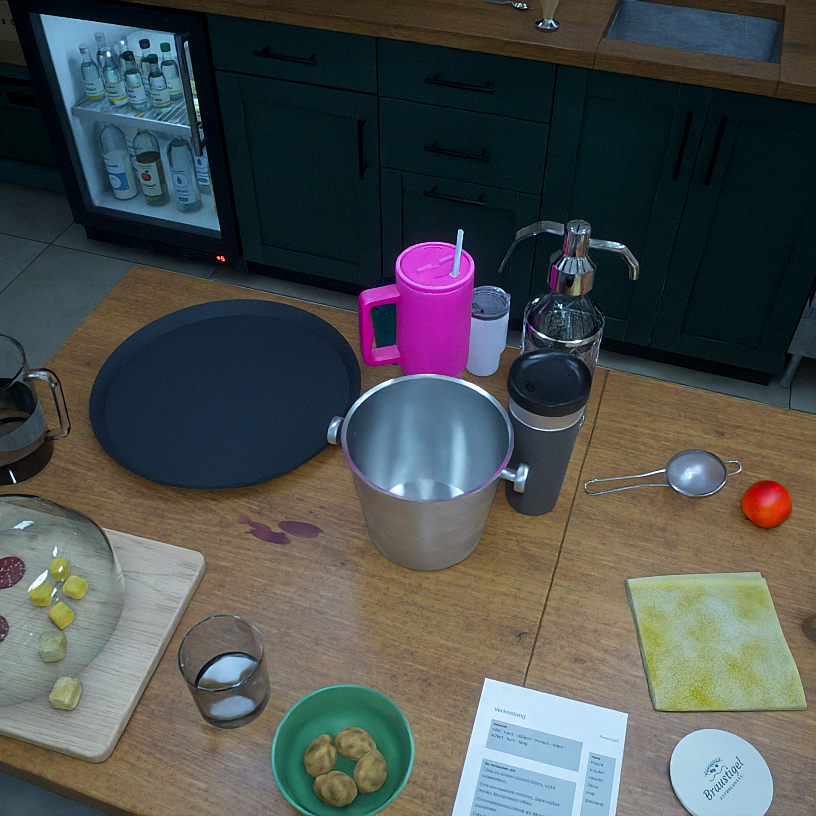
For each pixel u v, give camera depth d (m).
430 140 2.280
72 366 1.261
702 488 1.105
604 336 2.534
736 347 2.412
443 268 1.033
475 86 2.095
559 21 2.076
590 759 0.873
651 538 1.057
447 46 2.065
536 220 2.342
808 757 0.874
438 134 2.261
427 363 1.087
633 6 2.277
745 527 1.068
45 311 2.773
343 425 0.965
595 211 2.276
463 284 1.016
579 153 2.180
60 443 1.160
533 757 0.875
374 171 2.401
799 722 0.899
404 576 1.021
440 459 1.092
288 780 0.829
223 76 2.347
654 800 0.846
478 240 2.457
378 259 2.608
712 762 0.864
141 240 2.908
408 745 0.831
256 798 0.847
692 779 0.852
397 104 2.240
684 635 0.959
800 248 2.152
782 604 0.995
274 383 1.232
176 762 0.871
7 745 0.881
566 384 0.953
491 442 1.016
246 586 1.011
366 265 2.639
